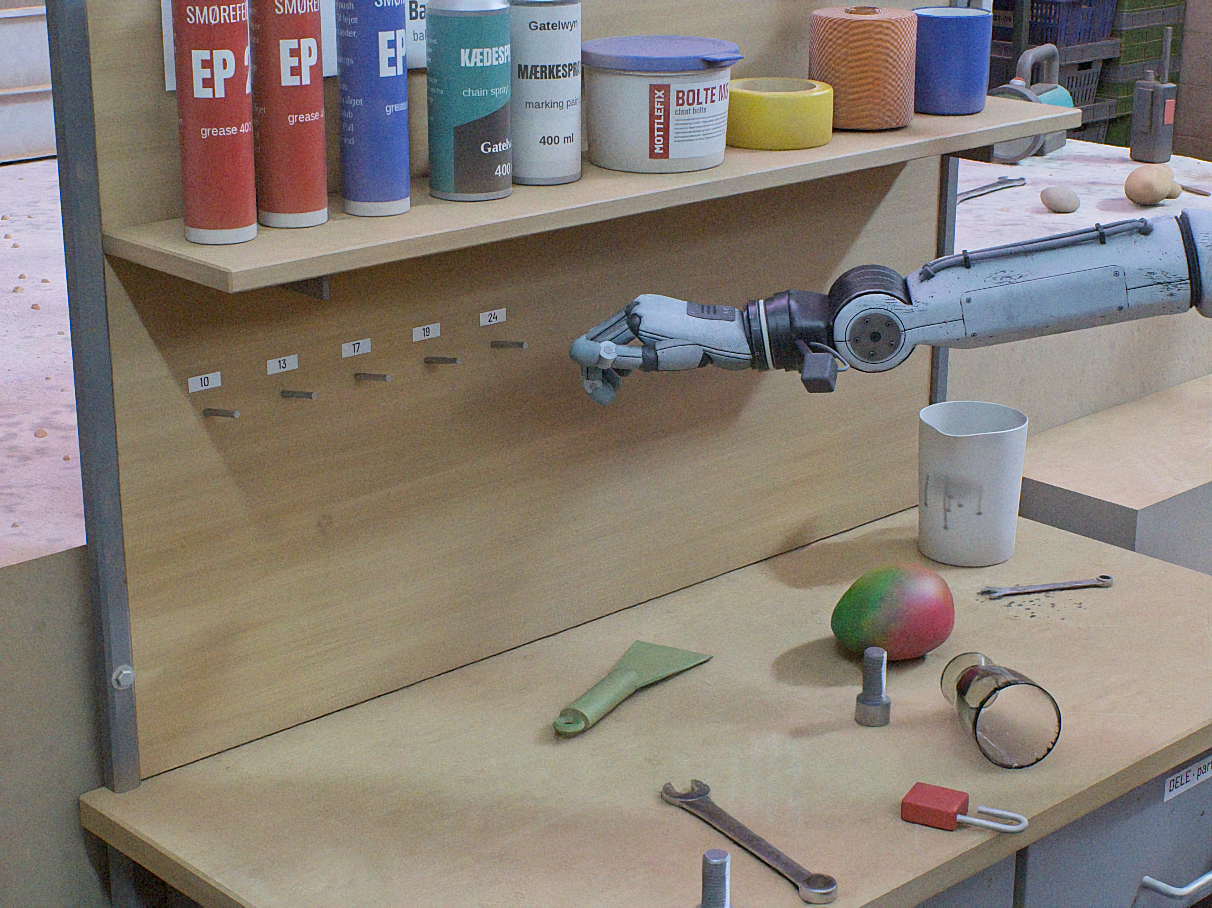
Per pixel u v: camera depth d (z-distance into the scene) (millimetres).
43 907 1829
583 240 2012
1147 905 1956
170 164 1696
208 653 1829
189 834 1728
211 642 1829
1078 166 3302
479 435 1980
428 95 1765
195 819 1752
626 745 1880
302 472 1853
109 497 1721
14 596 1742
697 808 1756
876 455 2382
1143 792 1904
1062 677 2015
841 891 1645
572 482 2074
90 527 1729
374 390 1885
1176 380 2851
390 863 1685
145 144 1677
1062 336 2650
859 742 1886
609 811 1766
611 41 1941
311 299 1817
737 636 2105
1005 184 3129
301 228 1676
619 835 1728
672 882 1658
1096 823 1862
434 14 1734
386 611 1953
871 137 2048
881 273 1815
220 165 1602
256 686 1872
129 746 1789
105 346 1687
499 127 1761
